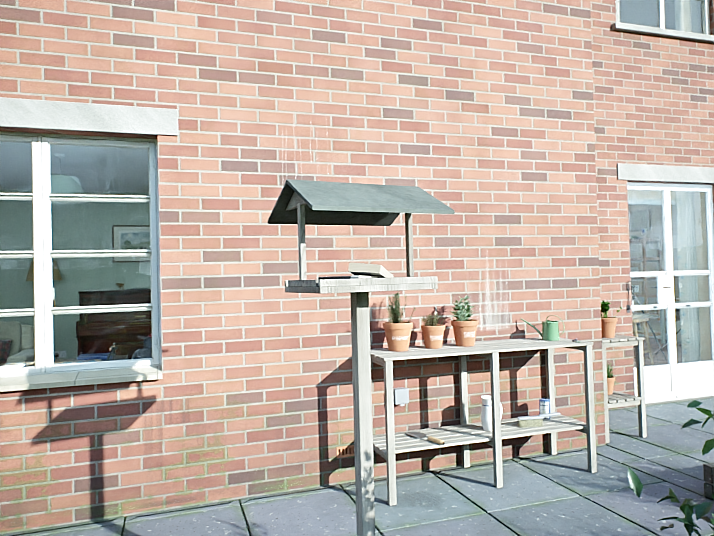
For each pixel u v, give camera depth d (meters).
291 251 3.388
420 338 3.638
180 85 3.213
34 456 2.932
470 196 3.782
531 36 3.971
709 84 5.561
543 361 3.926
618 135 5.192
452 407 3.695
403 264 3.615
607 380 4.295
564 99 4.044
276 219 1.982
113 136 3.175
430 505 3.072
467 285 3.756
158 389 3.130
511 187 3.885
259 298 3.320
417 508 3.037
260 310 3.319
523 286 3.892
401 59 3.651
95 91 3.073
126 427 3.074
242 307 3.287
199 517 3.001
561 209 4.009
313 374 3.409
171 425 3.146
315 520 2.922
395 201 1.807
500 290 3.834
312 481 3.388
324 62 3.487
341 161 3.503
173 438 3.148
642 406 4.210
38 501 2.932
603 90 5.153
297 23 3.440
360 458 1.870
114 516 3.043
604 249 5.106
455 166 3.753
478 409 3.755
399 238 3.611
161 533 2.824
